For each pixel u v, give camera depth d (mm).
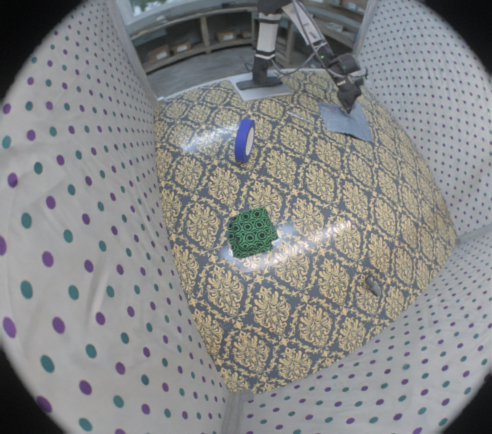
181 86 1680
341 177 479
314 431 134
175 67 1903
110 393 70
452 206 427
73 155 136
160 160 500
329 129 529
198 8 1186
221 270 412
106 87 208
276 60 1710
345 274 405
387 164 500
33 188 66
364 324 365
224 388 309
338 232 434
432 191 477
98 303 132
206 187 470
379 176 484
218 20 1591
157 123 553
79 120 140
